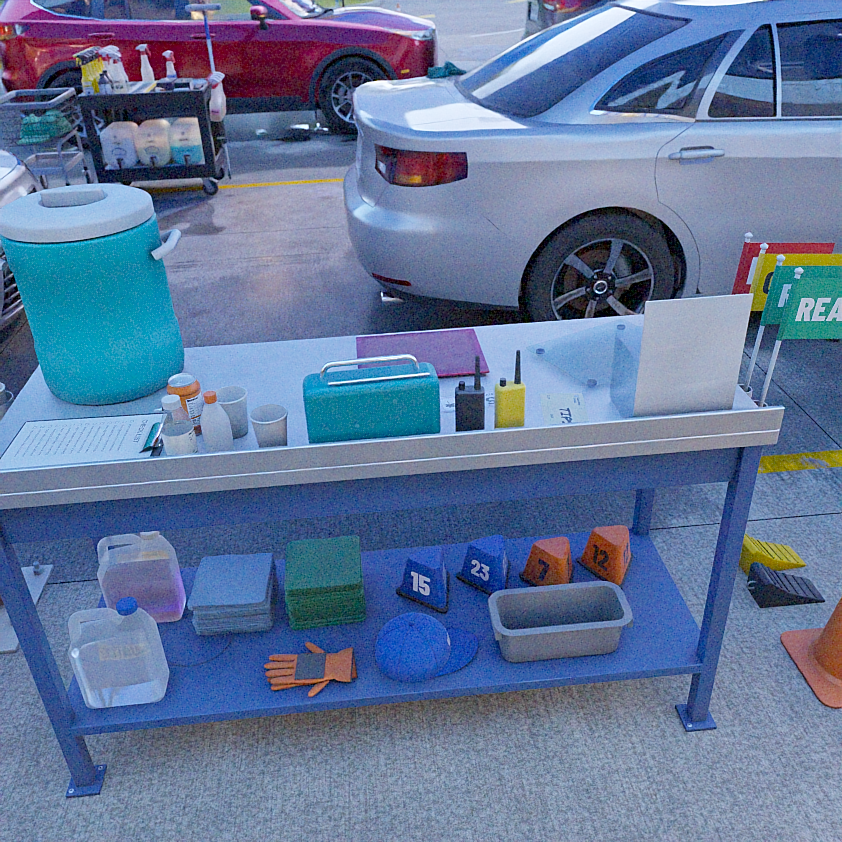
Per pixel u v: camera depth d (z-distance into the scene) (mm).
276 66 8179
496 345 2005
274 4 7998
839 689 2174
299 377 1898
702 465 1708
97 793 1998
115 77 6570
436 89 4196
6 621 2510
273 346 2049
